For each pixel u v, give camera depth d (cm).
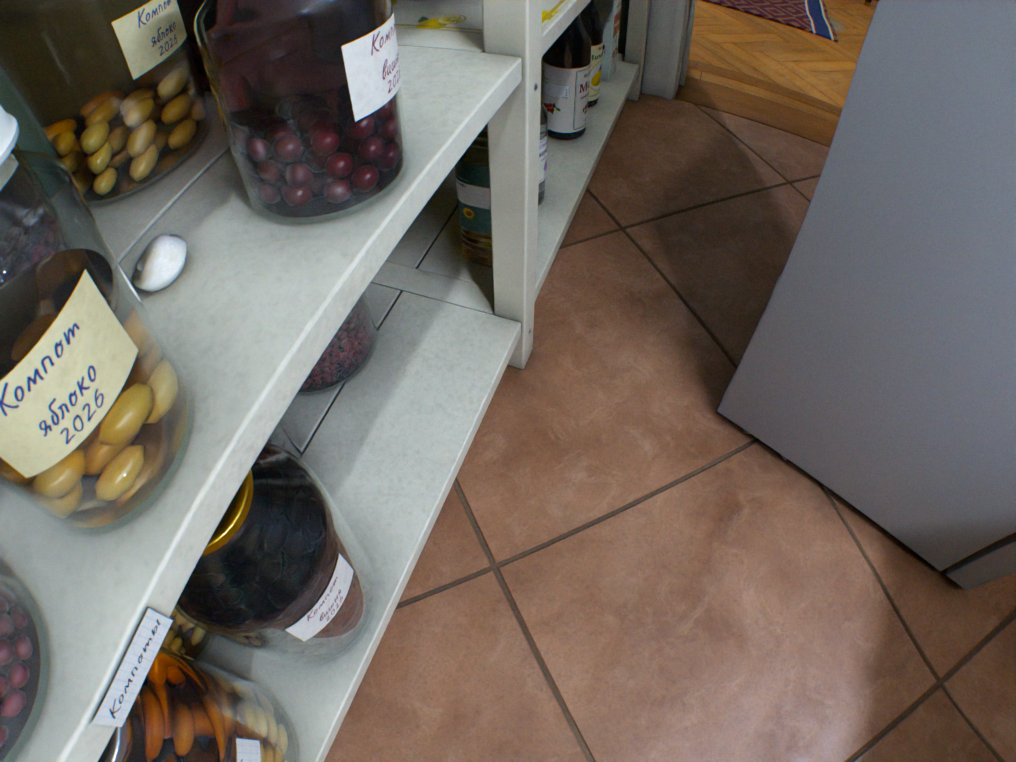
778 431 66.8
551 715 54.5
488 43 43.7
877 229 41.2
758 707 52.8
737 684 54.7
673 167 106.1
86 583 19.9
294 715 46.0
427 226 82.2
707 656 57.0
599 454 72.1
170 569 21.1
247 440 24.9
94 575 20.1
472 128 38.9
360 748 52.6
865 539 62.9
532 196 57.8
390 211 32.1
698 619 59.6
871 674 52.7
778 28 161.5
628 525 66.6
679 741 51.7
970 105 28.9
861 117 35.8
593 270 90.1
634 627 59.7
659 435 73.3
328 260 30.0
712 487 68.8
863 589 59.1
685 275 89.2
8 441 14.7
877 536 62.9
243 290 29.1
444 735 53.6
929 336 42.9
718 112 119.9
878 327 47.2
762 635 57.7
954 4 26.2
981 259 34.6
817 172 107.3
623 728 53.2
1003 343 36.8
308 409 65.2
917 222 37.6
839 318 50.3
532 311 74.0
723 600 60.6
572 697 55.6
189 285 29.6
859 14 186.6
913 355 45.6
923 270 39.8
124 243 32.4
